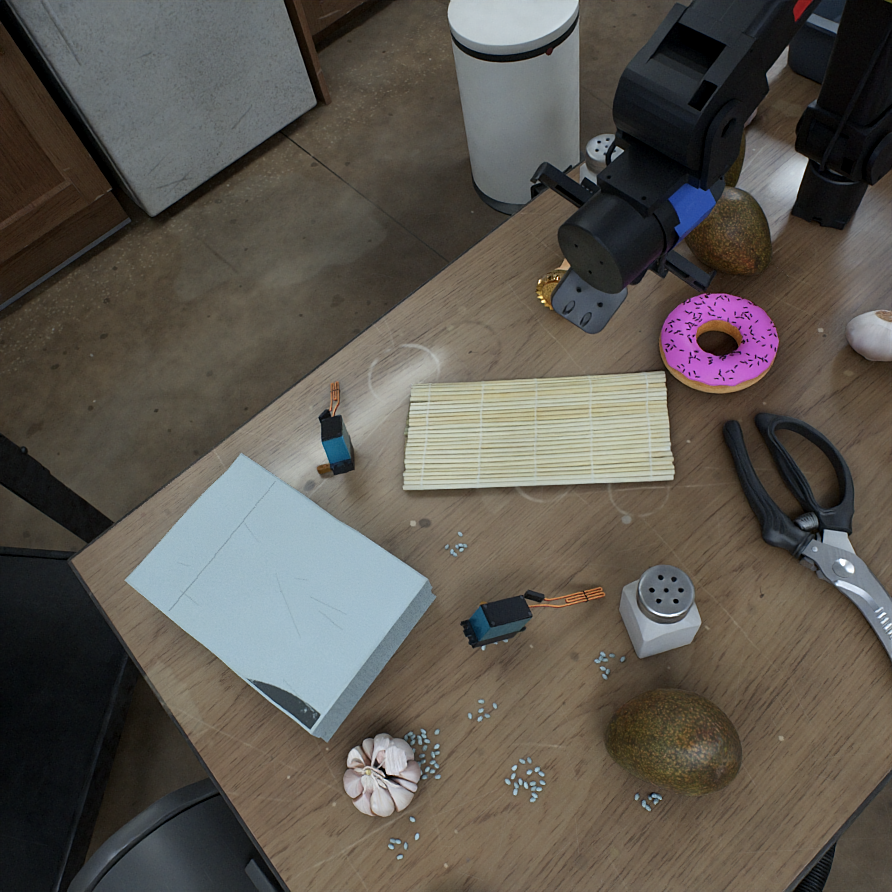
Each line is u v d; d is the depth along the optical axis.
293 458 0.774
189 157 1.945
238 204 2.027
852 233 0.801
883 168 0.732
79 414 1.784
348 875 0.595
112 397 1.793
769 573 0.654
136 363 1.829
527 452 0.729
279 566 0.668
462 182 1.945
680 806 0.584
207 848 0.880
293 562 0.667
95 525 1.174
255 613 0.652
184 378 1.788
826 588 0.641
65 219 1.867
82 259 2.018
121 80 1.716
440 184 1.953
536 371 0.780
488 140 1.727
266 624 0.646
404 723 0.641
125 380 1.810
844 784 0.575
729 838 0.570
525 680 0.643
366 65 2.213
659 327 0.782
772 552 0.661
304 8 2.117
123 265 1.985
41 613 1.346
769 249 0.763
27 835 1.178
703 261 0.784
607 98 2.008
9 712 1.272
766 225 0.755
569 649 0.649
